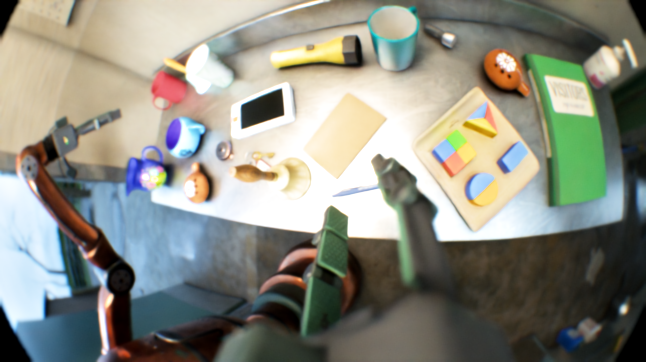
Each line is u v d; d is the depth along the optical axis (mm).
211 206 452
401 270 1104
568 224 198
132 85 506
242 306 1449
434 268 59
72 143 217
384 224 325
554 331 565
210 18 351
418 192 95
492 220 265
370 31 265
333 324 98
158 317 944
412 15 246
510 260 871
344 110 361
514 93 261
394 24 296
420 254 66
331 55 341
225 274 1526
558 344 489
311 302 104
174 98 519
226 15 352
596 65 125
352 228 342
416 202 94
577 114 187
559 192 204
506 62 228
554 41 211
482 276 927
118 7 208
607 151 151
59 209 166
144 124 583
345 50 322
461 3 254
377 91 348
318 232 168
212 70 397
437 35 301
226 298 1425
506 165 232
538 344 539
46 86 174
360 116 349
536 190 237
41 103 169
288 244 1355
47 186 139
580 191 181
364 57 361
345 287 1008
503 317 813
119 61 402
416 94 325
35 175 108
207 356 280
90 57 310
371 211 334
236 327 424
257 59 448
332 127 365
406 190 94
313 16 359
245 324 457
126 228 2357
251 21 368
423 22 326
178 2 275
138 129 560
